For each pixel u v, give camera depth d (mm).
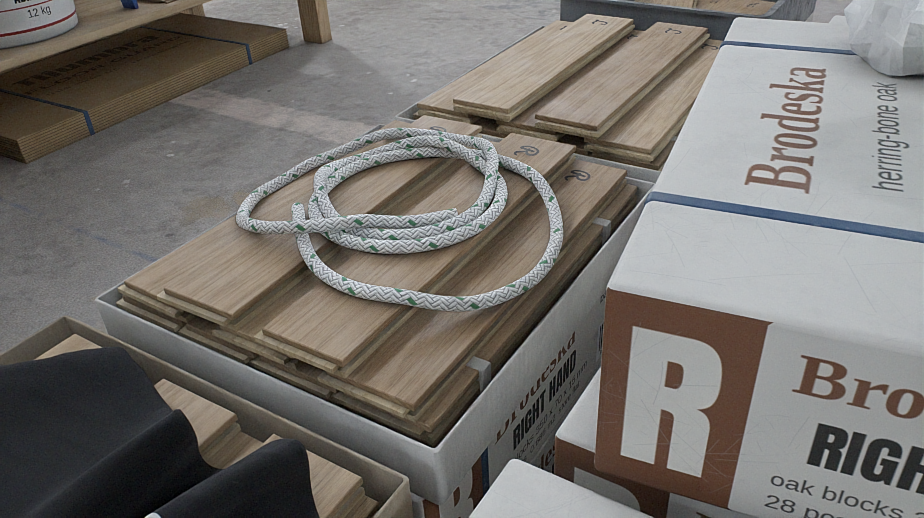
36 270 1220
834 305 277
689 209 339
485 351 524
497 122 820
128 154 1575
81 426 478
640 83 843
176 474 445
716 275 297
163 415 475
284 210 643
